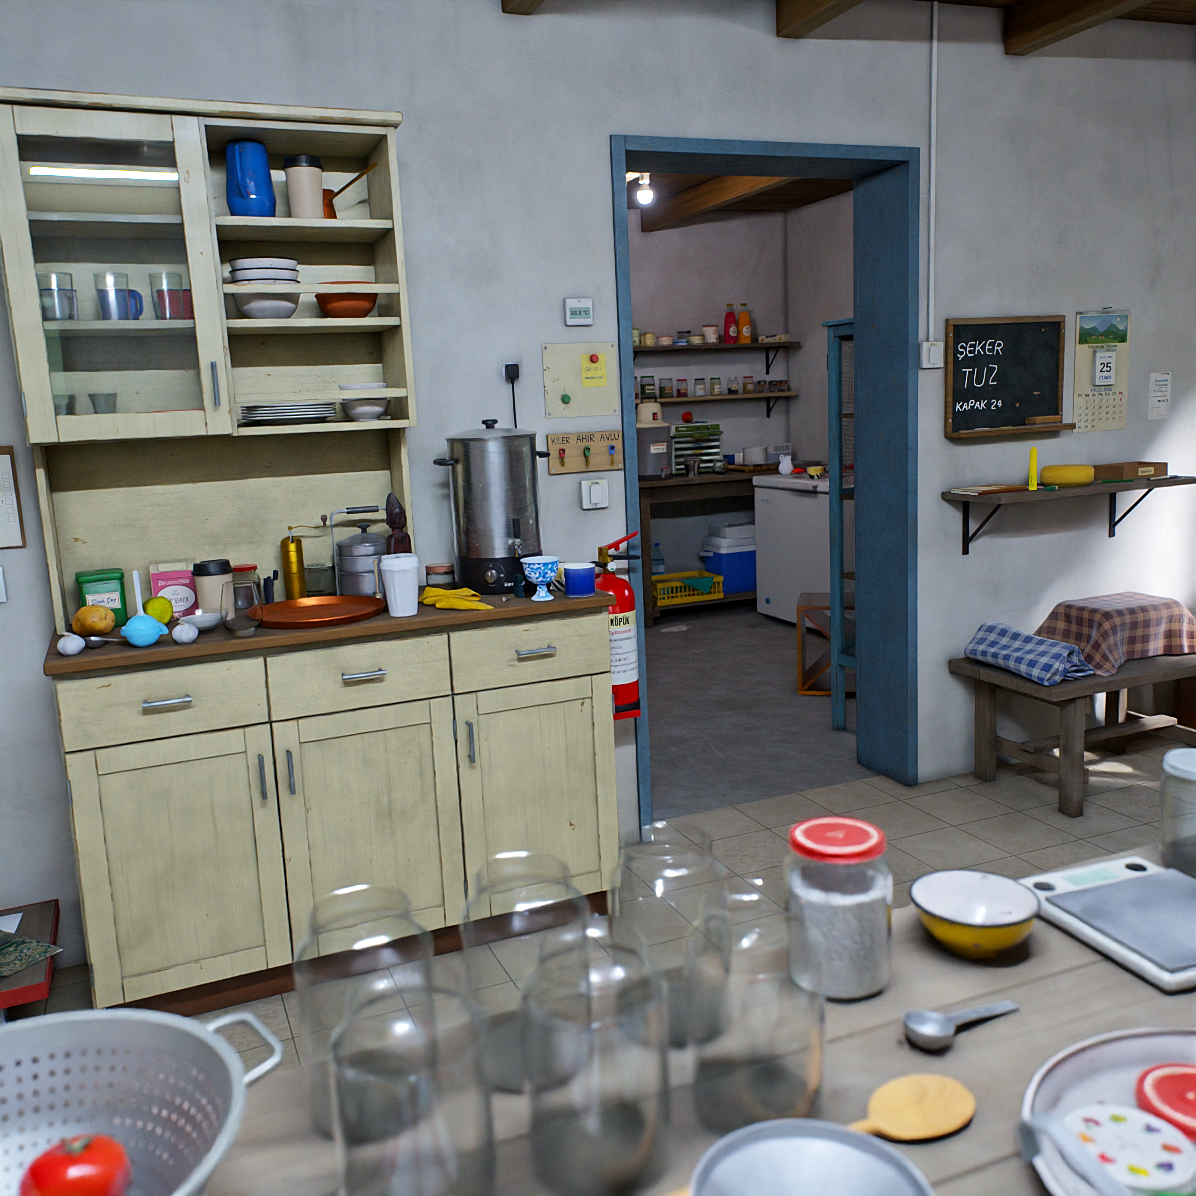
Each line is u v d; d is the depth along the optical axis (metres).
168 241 2.663
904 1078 0.858
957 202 3.526
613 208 3.087
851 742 4.255
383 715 2.563
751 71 3.195
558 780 2.766
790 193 6.522
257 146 2.561
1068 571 3.918
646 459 6.359
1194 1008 0.961
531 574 2.681
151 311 2.669
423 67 2.846
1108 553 3.978
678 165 3.311
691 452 6.673
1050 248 3.692
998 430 3.621
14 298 2.318
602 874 2.842
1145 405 3.947
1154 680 3.468
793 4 3.115
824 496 5.852
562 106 2.997
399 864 2.635
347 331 2.800
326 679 2.501
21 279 2.318
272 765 2.481
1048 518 3.850
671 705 4.877
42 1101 0.803
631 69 3.057
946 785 3.759
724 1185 0.703
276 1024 2.495
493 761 2.692
